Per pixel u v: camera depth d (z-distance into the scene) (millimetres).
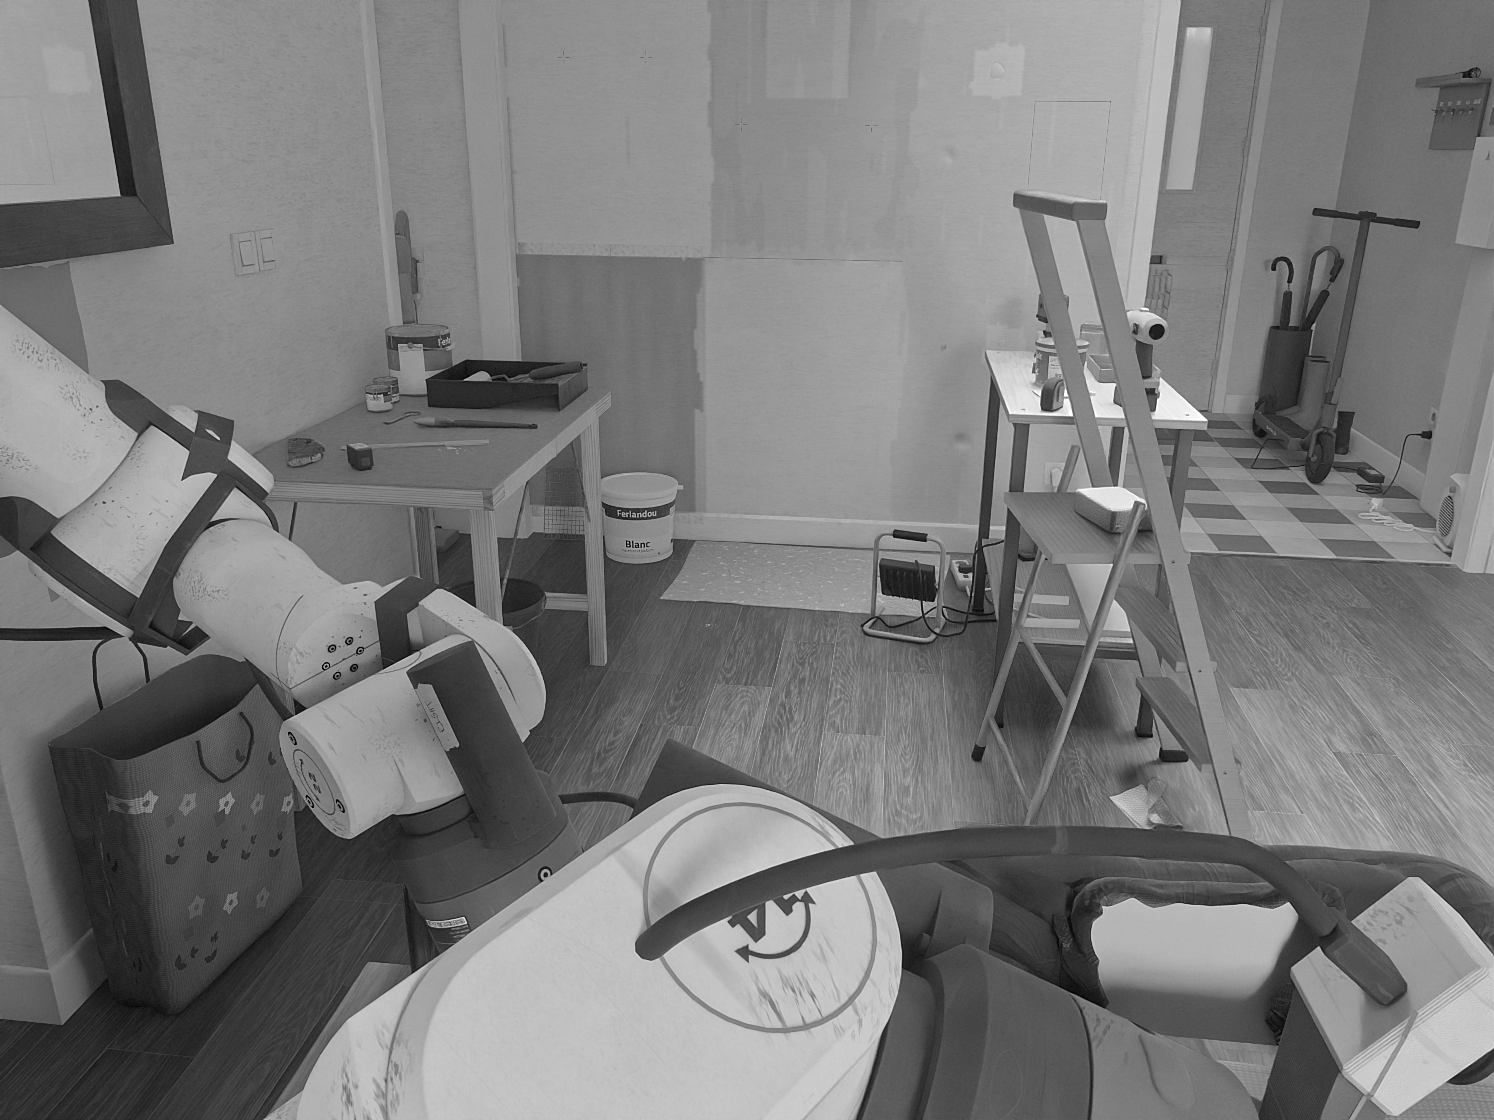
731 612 3622
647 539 4001
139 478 691
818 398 4062
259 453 2402
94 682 1893
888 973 233
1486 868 2367
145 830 1807
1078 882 934
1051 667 3260
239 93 2316
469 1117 189
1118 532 2272
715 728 2906
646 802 292
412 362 2912
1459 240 4356
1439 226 4810
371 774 548
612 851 231
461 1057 195
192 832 1901
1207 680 2235
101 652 1988
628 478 4120
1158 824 2477
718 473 4199
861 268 3898
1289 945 955
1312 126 5863
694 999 215
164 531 692
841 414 4071
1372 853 960
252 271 2378
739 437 4144
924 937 288
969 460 4069
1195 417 2604
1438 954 236
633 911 223
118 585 683
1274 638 3464
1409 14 5202
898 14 3629
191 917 1923
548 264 4024
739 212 3887
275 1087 1797
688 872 232
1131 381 2038
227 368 2322
